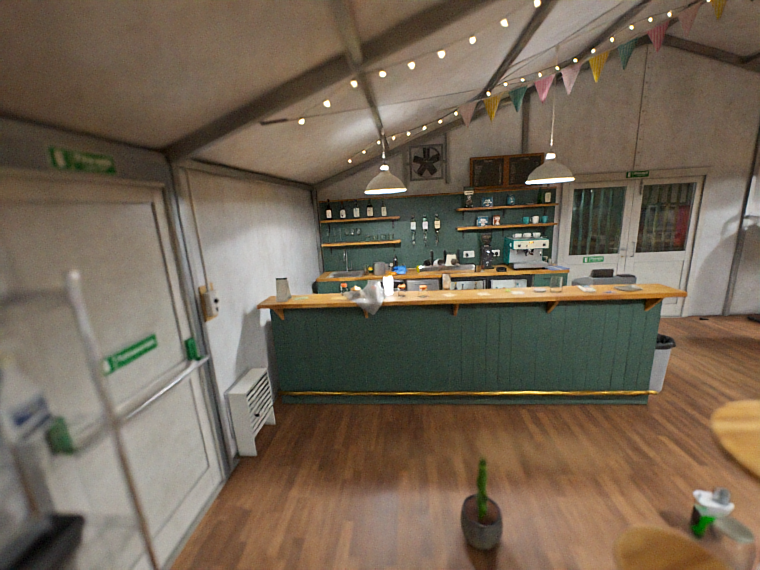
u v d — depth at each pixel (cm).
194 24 107.0
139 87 125.3
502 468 226.6
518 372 290.8
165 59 116.6
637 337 273.3
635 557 97.9
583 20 254.6
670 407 279.5
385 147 398.2
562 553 169.4
